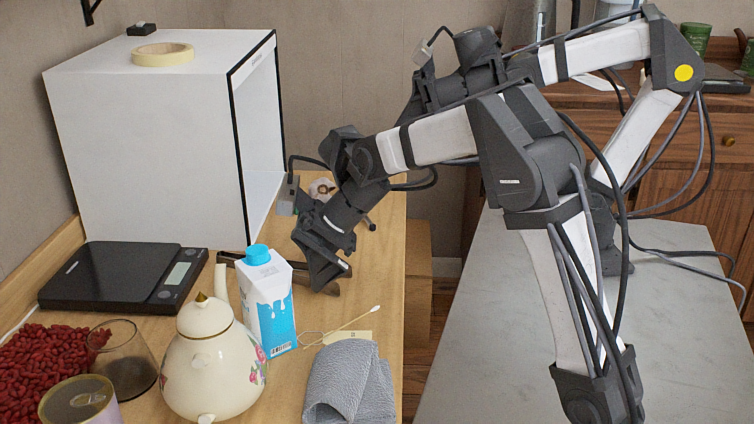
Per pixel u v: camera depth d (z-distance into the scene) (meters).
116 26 1.166
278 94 1.233
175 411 0.658
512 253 1.105
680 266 1.065
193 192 0.977
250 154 1.306
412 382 1.782
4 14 0.835
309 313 0.876
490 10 1.803
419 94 1.044
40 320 0.857
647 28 0.895
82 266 0.932
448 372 0.827
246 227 1.004
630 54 0.926
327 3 1.817
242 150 1.302
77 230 1.015
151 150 0.944
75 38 1.021
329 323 0.855
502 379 0.814
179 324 0.642
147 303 0.856
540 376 0.819
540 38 1.618
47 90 0.902
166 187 0.975
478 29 0.990
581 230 0.597
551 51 0.957
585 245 0.598
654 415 0.755
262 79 1.221
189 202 0.987
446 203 2.137
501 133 0.570
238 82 0.926
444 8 1.807
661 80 0.911
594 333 0.596
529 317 0.936
